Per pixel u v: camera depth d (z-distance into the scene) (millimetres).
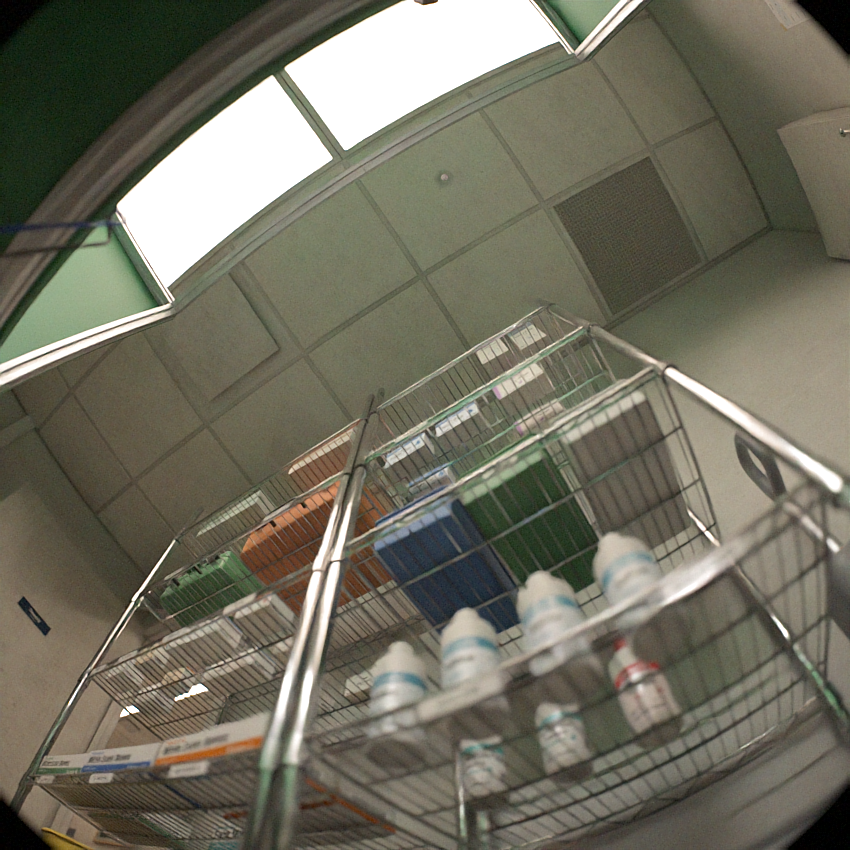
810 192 1254
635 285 2107
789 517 707
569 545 763
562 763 452
